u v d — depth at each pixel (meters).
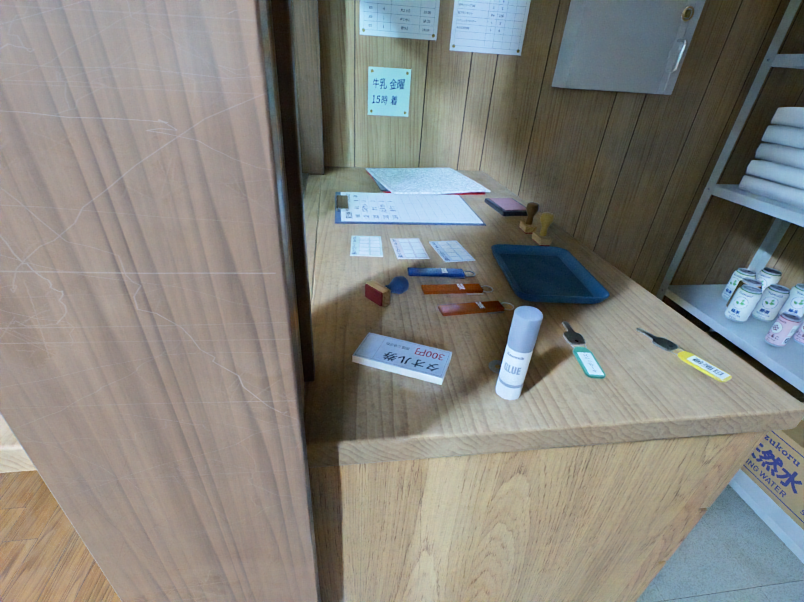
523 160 1.321
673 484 0.470
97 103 0.138
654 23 1.088
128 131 0.143
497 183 1.180
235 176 0.156
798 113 1.168
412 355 0.442
